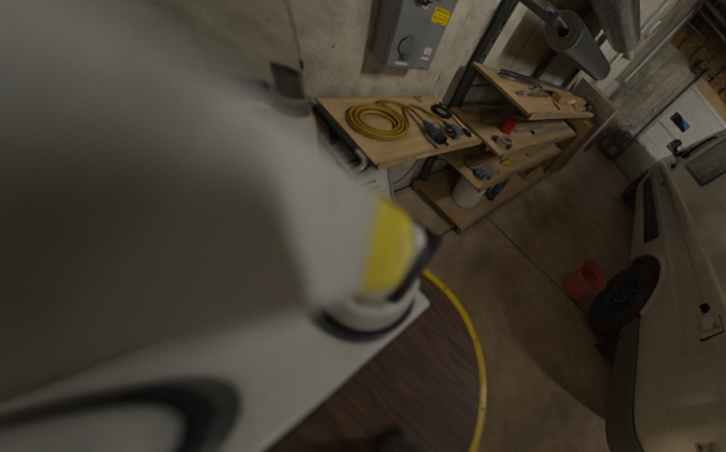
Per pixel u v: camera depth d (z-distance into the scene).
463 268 1.579
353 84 0.726
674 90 5.377
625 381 1.142
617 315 1.733
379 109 0.795
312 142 0.070
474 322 1.407
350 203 0.101
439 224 1.651
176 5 0.420
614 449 0.973
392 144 0.773
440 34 0.749
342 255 0.100
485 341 1.380
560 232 2.642
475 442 0.375
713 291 1.130
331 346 0.292
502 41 1.178
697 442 0.722
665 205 2.609
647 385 1.023
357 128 0.689
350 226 0.105
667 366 1.015
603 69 1.849
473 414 0.403
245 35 0.470
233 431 0.211
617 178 5.874
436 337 0.448
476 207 1.887
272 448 0.238
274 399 0.231
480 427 0.397
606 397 1.698
